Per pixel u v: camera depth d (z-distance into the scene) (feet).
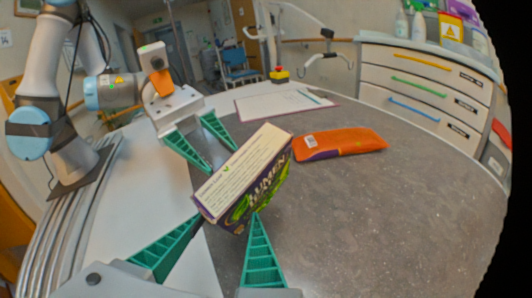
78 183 0.958
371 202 0.625
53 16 0.417
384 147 0.829
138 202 0.934
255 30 8.060
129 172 1.232
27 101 0.463
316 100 1.667
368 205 0.618
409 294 0.274
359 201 0.650
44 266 0.430
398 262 0.382
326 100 1.629
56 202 0.844
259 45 8.354
